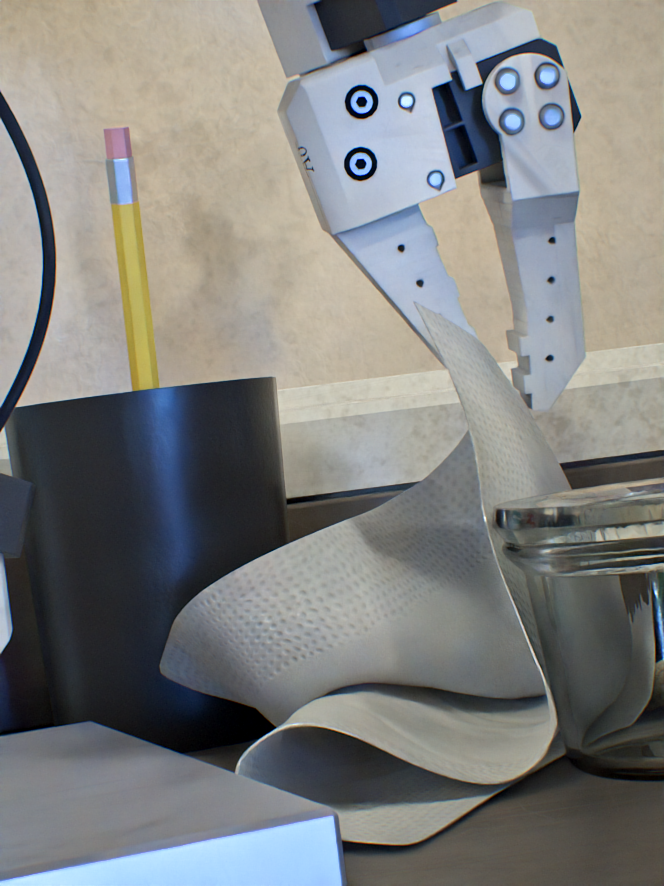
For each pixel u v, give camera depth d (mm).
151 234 694
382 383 702
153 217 694
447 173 522
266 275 699
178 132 695
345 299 702
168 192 694
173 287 694
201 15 696
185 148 695
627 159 716
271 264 699
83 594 583
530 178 521
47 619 595
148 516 576
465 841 418
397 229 529
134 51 693
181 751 580
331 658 532
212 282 696
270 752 479
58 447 581
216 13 697
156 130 694
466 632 550
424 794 464
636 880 367
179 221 695
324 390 699
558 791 457
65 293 690
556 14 712
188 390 578
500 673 556
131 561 577
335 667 533
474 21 524
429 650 542
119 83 692
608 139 715
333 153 518
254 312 698
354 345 702
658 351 714
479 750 504
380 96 517
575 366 543
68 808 413
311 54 540
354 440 687
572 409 697
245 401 589
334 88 516
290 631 531
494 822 433
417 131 520
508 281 553
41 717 666
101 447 576
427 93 518
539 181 521
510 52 523
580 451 698
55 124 689
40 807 419
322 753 521
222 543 582
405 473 690
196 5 696
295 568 535
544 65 516
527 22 524
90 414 576
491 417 509
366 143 519
